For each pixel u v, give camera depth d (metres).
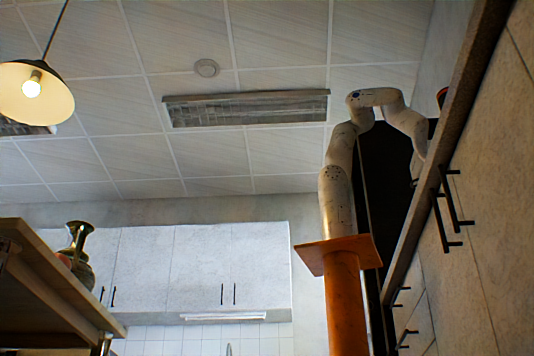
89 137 3.875
